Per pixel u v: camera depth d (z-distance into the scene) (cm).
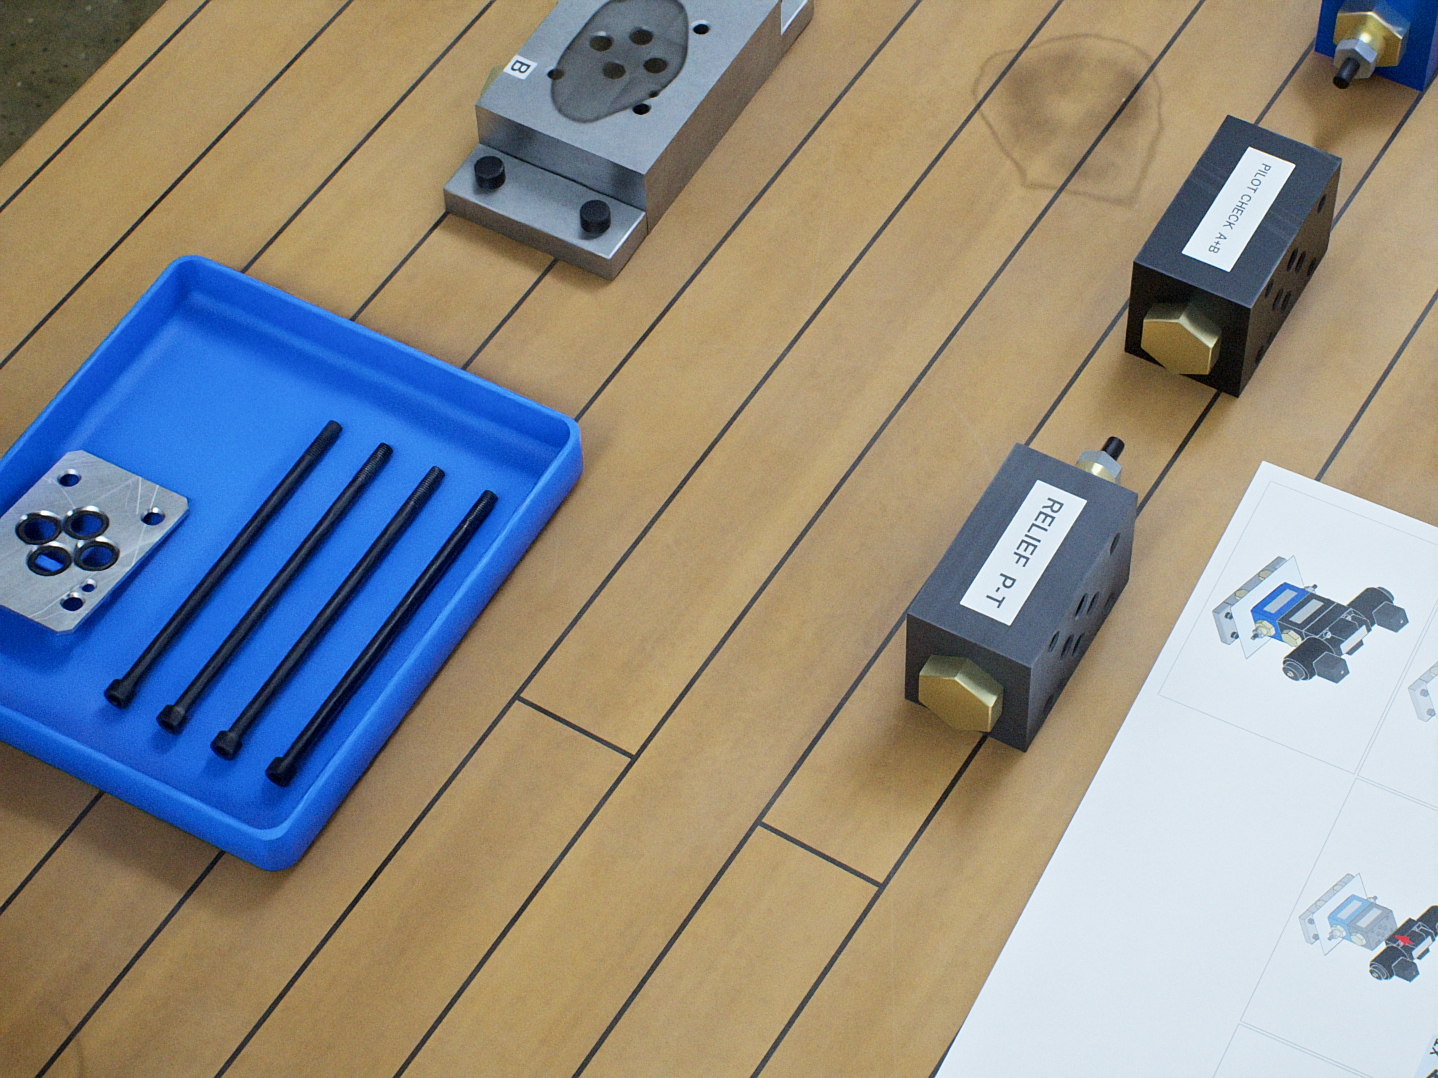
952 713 102.3
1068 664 104.2
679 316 113.6
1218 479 109.8
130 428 110.3
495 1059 97.3
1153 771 103.1
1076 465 106.8
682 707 104.4
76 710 103.9
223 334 112.6
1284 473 109.8
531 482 109.1
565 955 99.3
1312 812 102.3
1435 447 110.6
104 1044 97.5
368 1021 98.0
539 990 98.7
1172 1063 97.4
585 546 108.0
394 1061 97.3
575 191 115.2
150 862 101.1
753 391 111.7
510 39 121.0
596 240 114.0
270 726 103.6
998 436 110.7
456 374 109.3
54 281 114.3
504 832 101.8
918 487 109.5
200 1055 97.4
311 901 100.3
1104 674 105.3
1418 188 117.2
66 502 107.7
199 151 117.8
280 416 110.6
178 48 120.6
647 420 111.0
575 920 100.0
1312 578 107.4
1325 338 113.2
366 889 100.6
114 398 110.9
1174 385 112.0
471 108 119.1
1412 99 119.7
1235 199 110.8
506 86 115.6
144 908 100.2
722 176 117.3
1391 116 119.2
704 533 108.3
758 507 109.0
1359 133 118.7
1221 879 100.9
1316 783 102.9
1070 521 103.1
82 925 99.8
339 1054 97.4
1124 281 114.6
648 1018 98.2
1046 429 110.9
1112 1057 97.5
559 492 108.1
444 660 104.9
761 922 100.0
